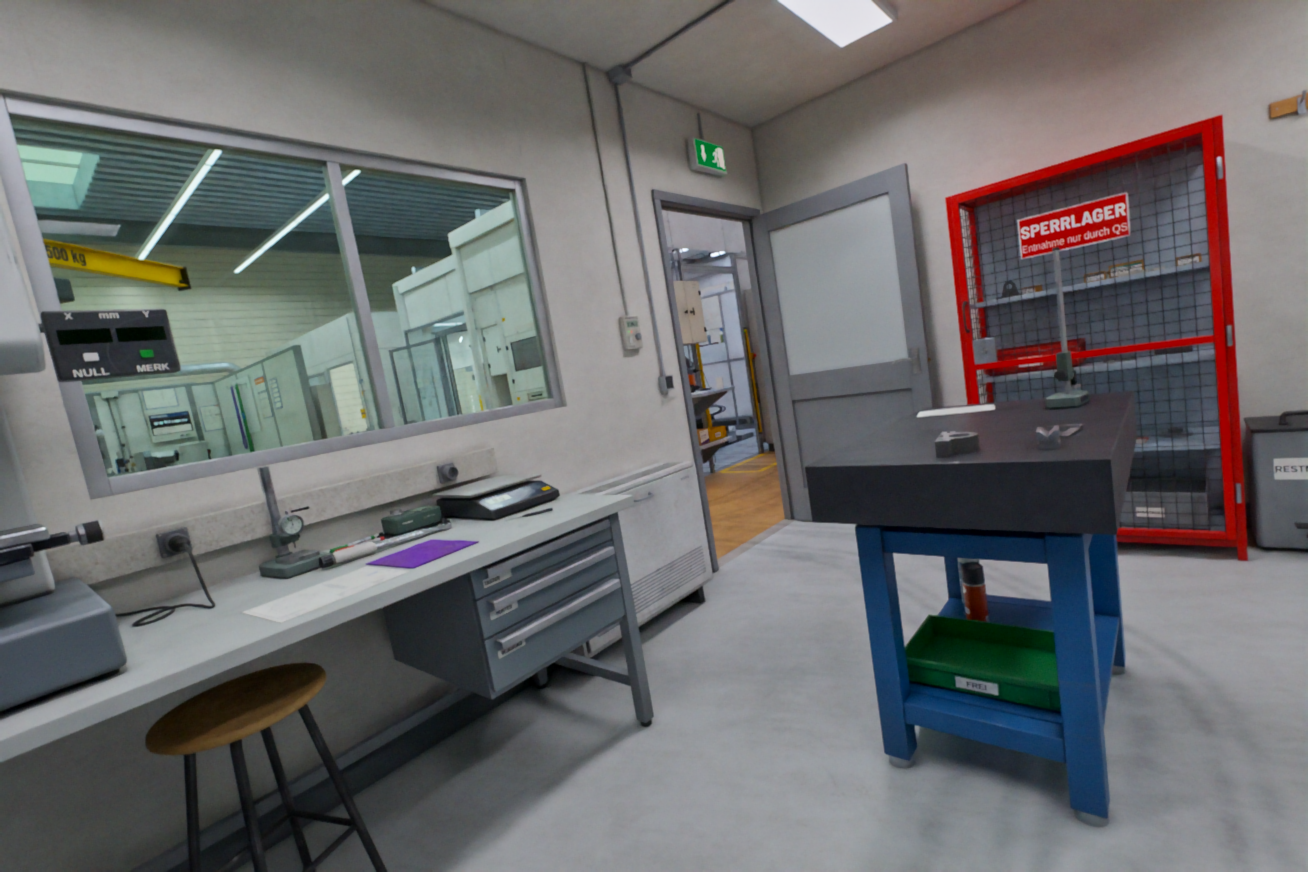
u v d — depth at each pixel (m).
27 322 1.020
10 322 1.006
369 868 1.602
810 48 3.093
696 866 1.433
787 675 2.211
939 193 3.388
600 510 1.846
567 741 2.028
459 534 1.796
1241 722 1.601
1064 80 2.943
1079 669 1.315
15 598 1.224
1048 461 1.187
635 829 1.582
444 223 12.420
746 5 2.622
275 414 6.254
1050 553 1.308
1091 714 1.317
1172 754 1.531
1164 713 1.684
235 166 8.364
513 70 2.557
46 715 0.958
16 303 1.018
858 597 2.778
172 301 10.300
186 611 1.443
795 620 2.650
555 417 2.632
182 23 1.691
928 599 2.637
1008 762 1.598
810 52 3.135
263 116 1.832
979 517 1.289
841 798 1.570
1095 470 1.140
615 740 1.989
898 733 1.625
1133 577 2.522
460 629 1.638
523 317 6.421
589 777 1.823
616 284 2.967
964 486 1.297
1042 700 1.479
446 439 2.235
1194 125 2.352
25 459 1.417
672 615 2.928
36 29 1.469
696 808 1.621
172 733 1.261
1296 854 1.217
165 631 1.308
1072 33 2.891
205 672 1.088
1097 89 2.871
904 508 1.390
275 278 11.507
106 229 9.362
